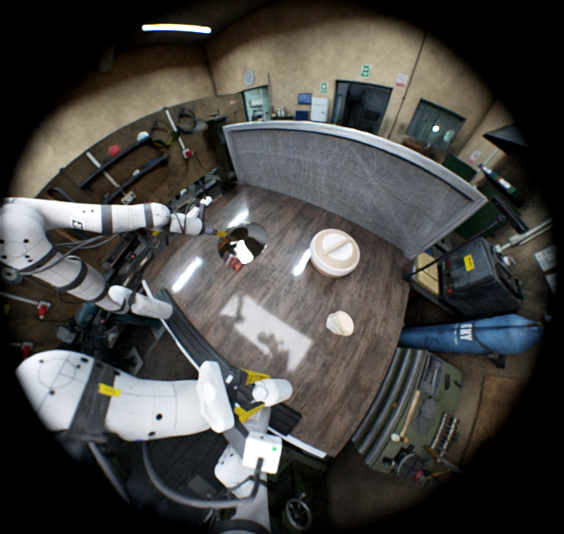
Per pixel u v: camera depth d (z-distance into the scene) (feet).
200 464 1.780
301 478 1.294
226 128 2.213
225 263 2.440
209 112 2.820
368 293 1.970
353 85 5.967
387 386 1.681
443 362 1.174
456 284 1.443
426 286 2.084
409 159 1.053
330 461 1.861
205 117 2.860
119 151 1.466
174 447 2.017
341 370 1.475
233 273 2.330
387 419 1.132
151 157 2.430
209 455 2.054
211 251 2.604
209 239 2.769
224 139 3.503
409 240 2.026
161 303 1.705
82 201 1.374
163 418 0.211
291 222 2.810
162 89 3.335
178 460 1.715
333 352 1.616
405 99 2.303
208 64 3.712
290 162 2.436
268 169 2.912
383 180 1.620
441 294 2.010
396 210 1.833
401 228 1.997
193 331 1.748
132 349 3.896
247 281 2.241
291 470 1.594
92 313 1.803
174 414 0.245
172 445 2.050
